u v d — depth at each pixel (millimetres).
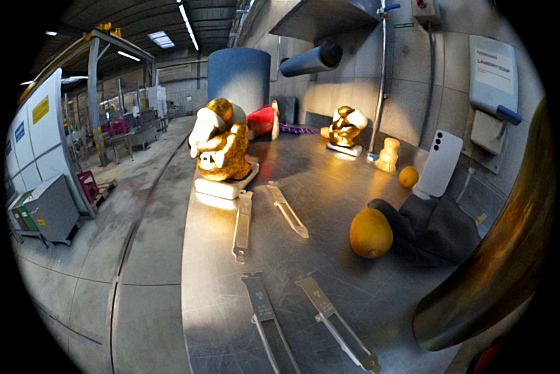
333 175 351
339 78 646
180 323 554
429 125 326
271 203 250
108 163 2440
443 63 206
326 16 396
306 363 65
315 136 688
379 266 147
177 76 8486
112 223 1064
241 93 522
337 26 467
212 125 200
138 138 2940
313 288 125
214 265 145
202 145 216
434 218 168
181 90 9167
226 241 177
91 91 1338
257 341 82
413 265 139
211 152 219
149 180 1922
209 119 195
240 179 271
